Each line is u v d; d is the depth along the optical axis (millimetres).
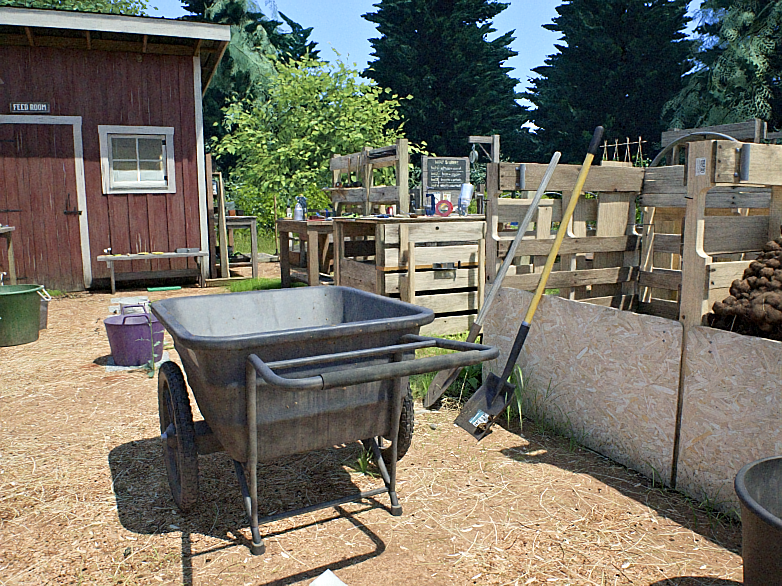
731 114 15515
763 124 5000
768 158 1986
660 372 2115
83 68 6999
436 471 2281
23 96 6768
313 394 1771
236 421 1683
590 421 2456
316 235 5939
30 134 6838
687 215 1980
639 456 2226
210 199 7943
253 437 1679
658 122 17405
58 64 6878
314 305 2517
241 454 1719
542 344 2708
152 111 7399
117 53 7136
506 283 3037
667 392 2092
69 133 7015
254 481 1715
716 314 1933
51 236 7080
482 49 20559
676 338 2044
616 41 19154
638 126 18317
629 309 3441
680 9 19820
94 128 7142
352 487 2152
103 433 2673
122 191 7357
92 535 1822
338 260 5170
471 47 20305
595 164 18786
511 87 21861
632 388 2239
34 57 6760
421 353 4043
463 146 20838
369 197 6134
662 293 3645
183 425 1779
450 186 11101
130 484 2172
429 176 10888
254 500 1729
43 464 2332
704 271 1938
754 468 1371
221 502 1986
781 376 1707
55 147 6971
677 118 16564
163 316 1903
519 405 2656
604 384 2371
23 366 3823
